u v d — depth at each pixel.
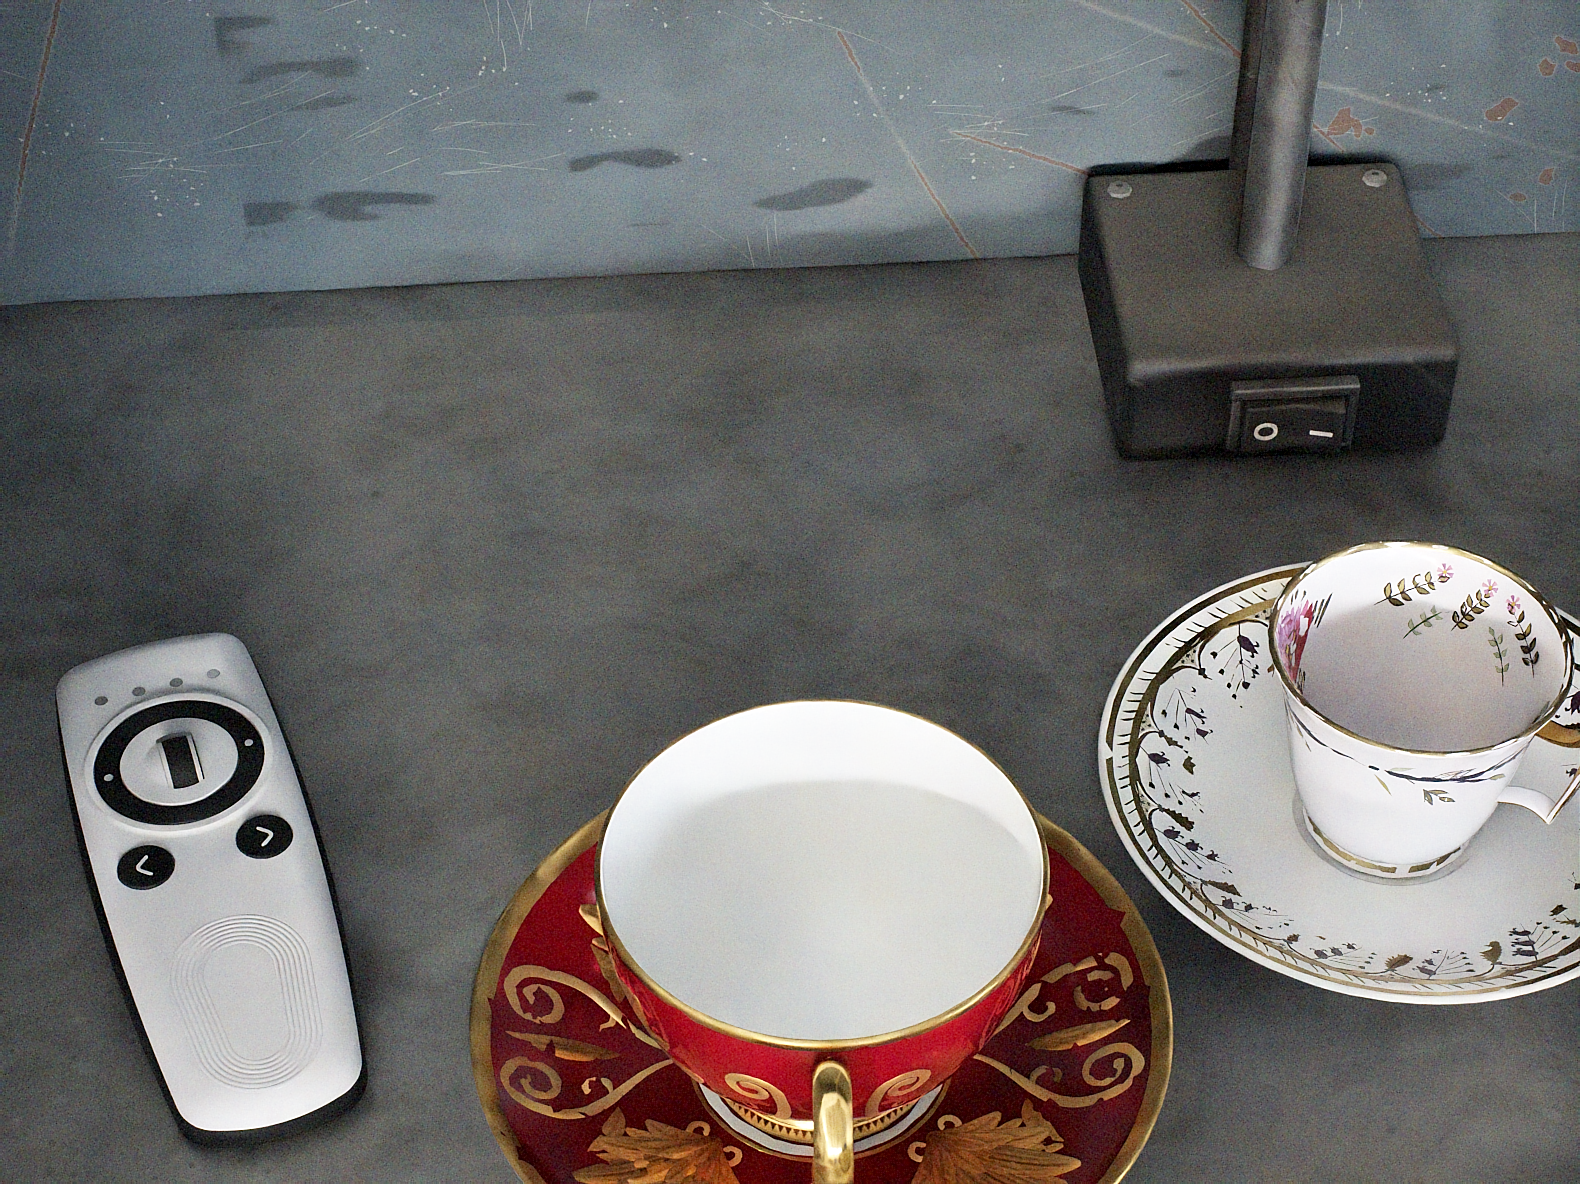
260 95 0.858
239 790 0.742
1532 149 0.902
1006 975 0.638
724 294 0.906
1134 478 0.851
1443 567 0.736
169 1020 0.697
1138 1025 0.696
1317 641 0.739
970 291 0.907
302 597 0.819
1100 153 0.892
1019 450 0.859
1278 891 0.734
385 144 0.873
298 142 0.870
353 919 0.743
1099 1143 0.676
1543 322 0.897
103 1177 0.691
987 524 0.838
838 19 0.854
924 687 0.796
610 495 0.846
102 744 0.753
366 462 0.856
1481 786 0.708
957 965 0.696
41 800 0.769
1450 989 0.696
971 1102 0.694
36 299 0.902
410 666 0.801
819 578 0.824
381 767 0.777
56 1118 0.702
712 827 0.702
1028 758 0.778
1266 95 0.820
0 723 0.788
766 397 0.875
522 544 0.833
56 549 0.832
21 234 0.885
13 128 0.860
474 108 0.866
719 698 0.793
